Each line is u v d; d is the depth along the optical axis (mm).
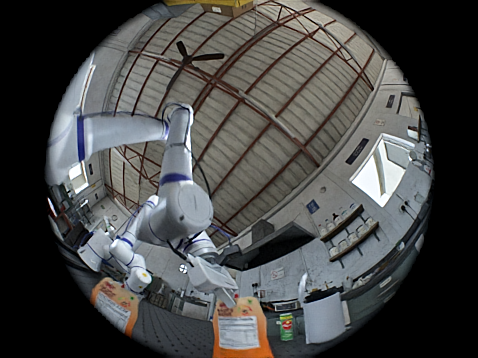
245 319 99
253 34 1296
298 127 2007
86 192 1823
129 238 377
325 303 155
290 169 2332
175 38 1042
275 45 1399
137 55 976
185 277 3676
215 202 3143
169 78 1813
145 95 1895
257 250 1977
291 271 1195
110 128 181
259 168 2507
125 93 1607
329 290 197
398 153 557
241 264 2001
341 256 742
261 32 1234
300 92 1736
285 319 232
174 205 145
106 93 1142
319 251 1079
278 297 973
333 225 1059
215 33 1214
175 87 2013
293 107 1900
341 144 1623
